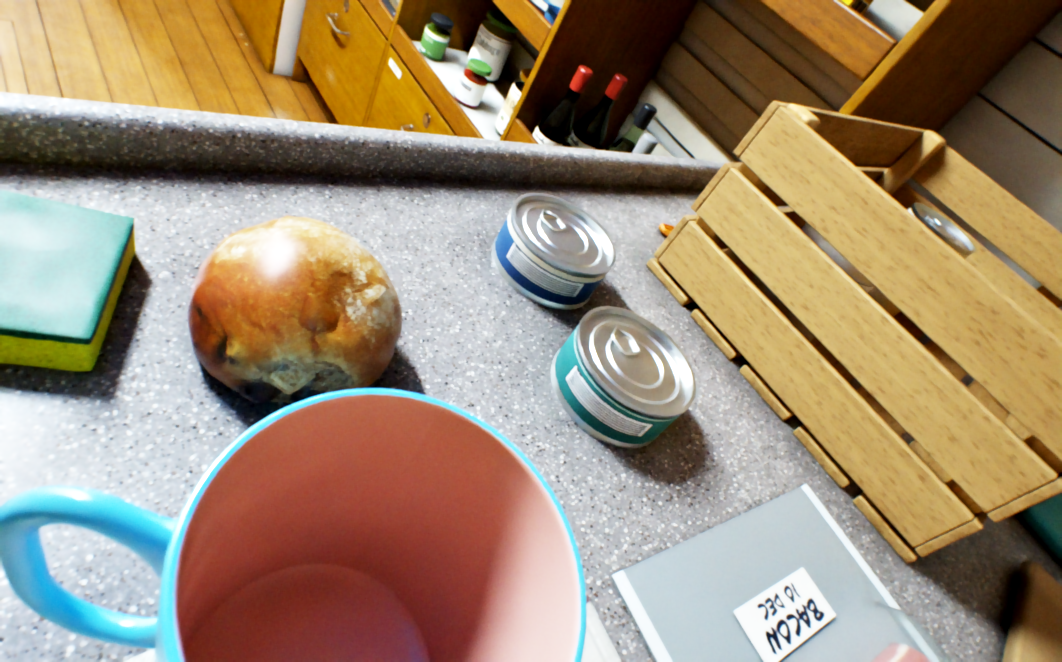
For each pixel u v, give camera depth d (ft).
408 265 1.288
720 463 1.311
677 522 1.142
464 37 5.768
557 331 1.364
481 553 0.633
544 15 4.251
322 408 0.507
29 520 0.428
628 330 1.292
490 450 0.567
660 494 1.170
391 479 0.637
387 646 0.748
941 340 1.239
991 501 1.223
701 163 2.265
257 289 0.842
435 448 0.593
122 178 1.097
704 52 4.346
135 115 1.083
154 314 0.944
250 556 0.657
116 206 1.049
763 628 1.051
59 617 0.562
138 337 0.906
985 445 1.214
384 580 0.783
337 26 6.156
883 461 1.363
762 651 1.018
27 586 0.516
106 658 0.647
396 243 1.318
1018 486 1.185
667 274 1.717
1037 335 1.124
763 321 1.516
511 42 5.407
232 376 0.864
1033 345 1.130
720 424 1.404
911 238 1.247
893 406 1.327
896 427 1.718
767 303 1.502
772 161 1.430
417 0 5.238
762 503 1.286
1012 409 1.171
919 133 2.174
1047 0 2.715
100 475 0.761
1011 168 3.117
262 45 7.130
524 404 1.168
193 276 1.024
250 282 0.847
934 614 1.294
